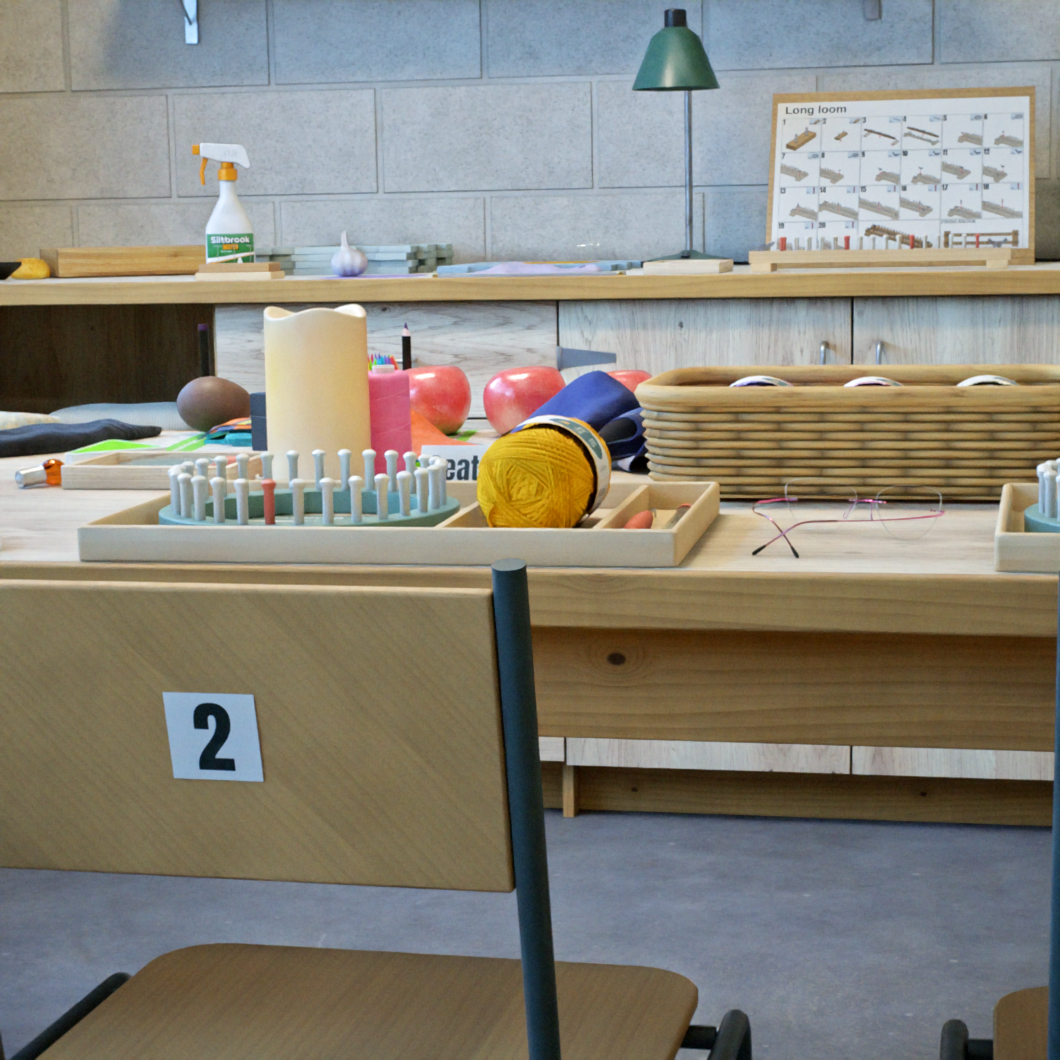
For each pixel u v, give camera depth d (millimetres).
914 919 3022
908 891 3147
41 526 1618
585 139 3973
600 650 1429
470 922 3045
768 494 1671
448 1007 1472
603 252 3997
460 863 1142
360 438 1750
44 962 2911
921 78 3840
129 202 4166
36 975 2861
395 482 1621
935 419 1632
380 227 4073
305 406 1727
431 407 2163
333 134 4064
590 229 3996
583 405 1948
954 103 3679
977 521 1554
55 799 1180
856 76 3861
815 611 1338
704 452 1673
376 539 1405
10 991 2803
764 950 2906
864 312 3335
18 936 3020
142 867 1184
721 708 1418
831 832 3455
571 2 3941
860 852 3344
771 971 2825
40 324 4182
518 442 1439
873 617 1331
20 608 1142
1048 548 1326
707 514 1536
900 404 1631
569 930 3003
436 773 1125
